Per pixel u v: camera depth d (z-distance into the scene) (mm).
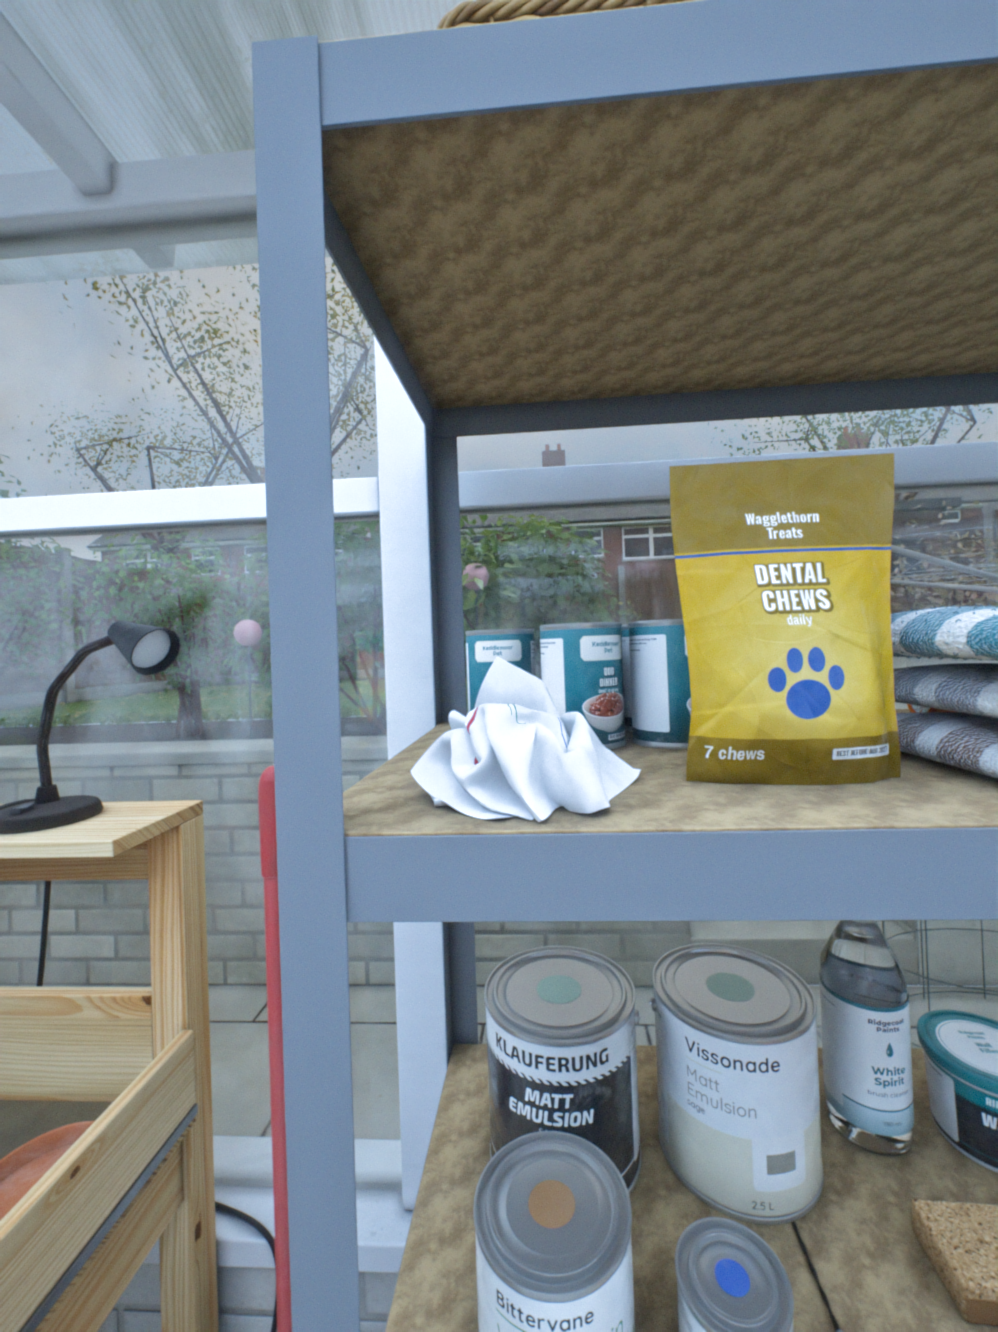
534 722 324
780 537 343
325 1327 270
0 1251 428
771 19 263
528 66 271
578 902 266
